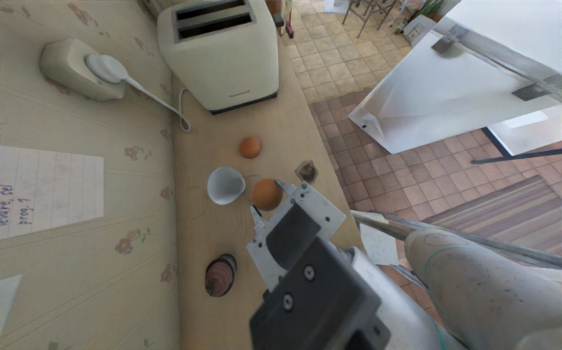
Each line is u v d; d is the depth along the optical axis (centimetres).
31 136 15.2
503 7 52.9
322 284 6.2
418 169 116.6
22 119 14.9
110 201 20.6
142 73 33.5
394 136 102.5
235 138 37.5
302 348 5.3
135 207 23.9
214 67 25.8
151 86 35.4
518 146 96.8
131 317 19.5
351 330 5.5
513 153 95.4
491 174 113.4
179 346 25.1
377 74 149.0
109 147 22.4
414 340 9.7
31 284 13.0
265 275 15.9
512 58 47.6
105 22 27.5
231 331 25.4
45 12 19.0
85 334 15.3
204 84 28.5
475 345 9.7
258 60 27.2
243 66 27.3
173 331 24.7
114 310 18.0
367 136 127.4
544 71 44.8
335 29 173.0
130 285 20.4
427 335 10.0
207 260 29.0
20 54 15.9
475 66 54.6
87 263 16.8
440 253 15.6
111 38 27.8
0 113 13.7
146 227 24.9
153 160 30.1
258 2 25.2
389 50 159.1
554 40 47.0
